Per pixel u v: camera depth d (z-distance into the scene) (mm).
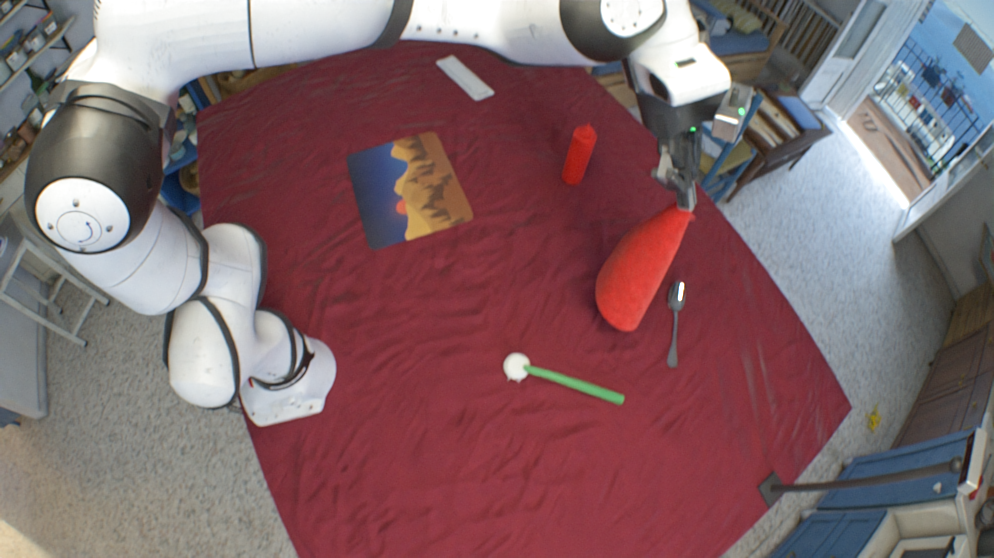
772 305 889
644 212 984
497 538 651
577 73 1232
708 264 929
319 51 210
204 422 1345
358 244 899
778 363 821
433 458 710
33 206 125
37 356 1267
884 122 2779
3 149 835
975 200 1451
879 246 1970
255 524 1199
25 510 920
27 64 696
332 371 758
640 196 1007
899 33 1583
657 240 548
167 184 1548
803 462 715
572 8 251
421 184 979
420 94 1139
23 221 1103
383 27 250
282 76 1180
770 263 1825
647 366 808
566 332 833
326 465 688
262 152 1018
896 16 1532
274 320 573
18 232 913
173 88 182
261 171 987
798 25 2360
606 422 754
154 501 1163
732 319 866
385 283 860
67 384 1304
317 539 624
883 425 1441
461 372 786
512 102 1140
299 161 1005
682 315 864
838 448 1401
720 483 701
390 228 918
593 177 1024
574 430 746
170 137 204
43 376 1268
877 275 1860
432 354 798
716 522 664
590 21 255
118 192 161
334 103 1113
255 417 706
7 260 853
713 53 2107
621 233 951
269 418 708
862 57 2017
